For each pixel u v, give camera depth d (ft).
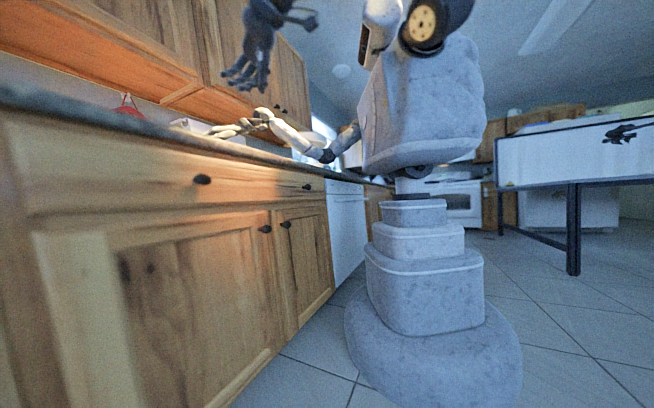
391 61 1.575
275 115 3.297
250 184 1.578
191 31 2.186
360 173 10.975
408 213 1.882
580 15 4.426
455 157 1.787
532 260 4.561
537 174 6.726
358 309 2.178
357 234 4.141
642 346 1.983
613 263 4.127
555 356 1.921
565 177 6.443
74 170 0.784
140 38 1.727
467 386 1.385
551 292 3.109
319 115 6.896
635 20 4.822
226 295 1.364
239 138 3.377
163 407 1.016
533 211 7.217
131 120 0.937
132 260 0.940
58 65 1.876
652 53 6.083
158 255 1.032
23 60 1.750
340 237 3.313
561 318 2.476
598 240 5.936
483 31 4.902
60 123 0.797
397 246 1.815
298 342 2.306
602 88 7.803
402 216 1.903
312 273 2.390
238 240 1.475
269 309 1.690
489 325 1.800
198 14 2.268
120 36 1.630
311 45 5.046
